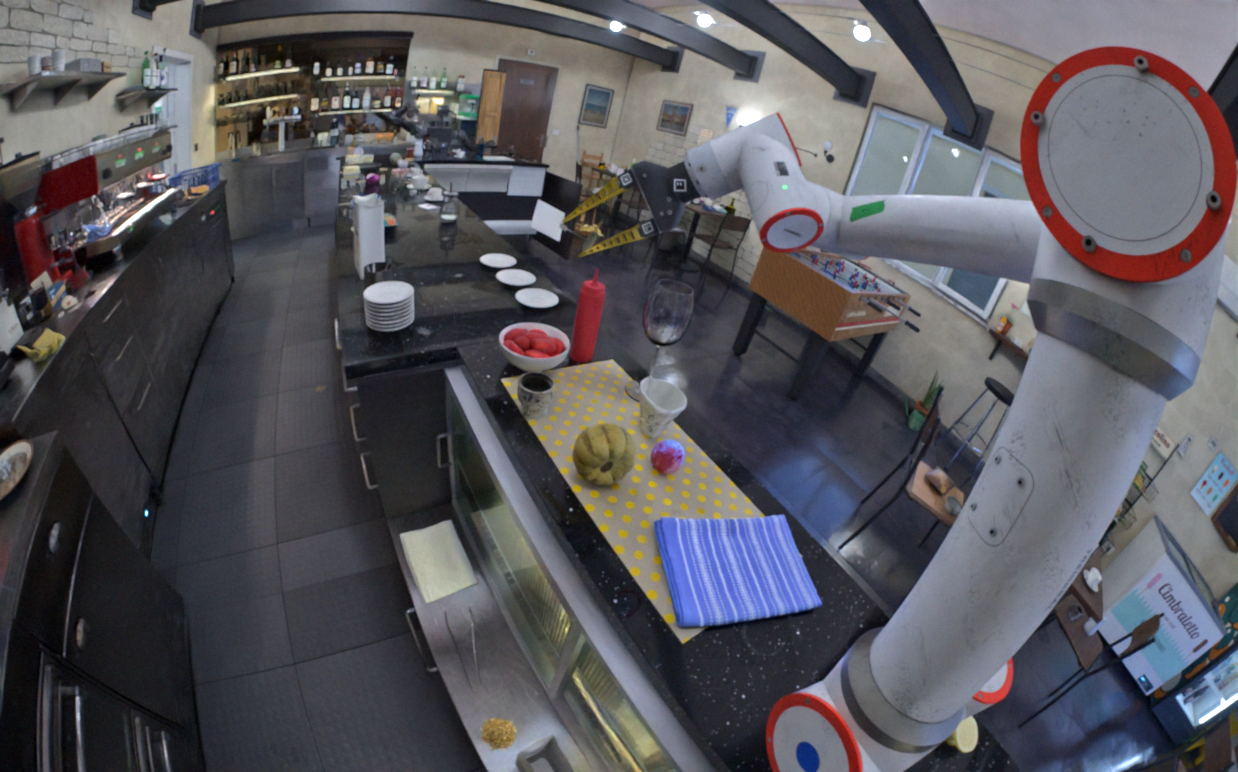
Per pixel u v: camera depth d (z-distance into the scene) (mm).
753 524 628
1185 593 779
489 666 800
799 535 650
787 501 2068
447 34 3722
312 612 1117
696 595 514
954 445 2987
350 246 1226
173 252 1377
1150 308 73
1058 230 109
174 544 1048
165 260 1286
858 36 1718
